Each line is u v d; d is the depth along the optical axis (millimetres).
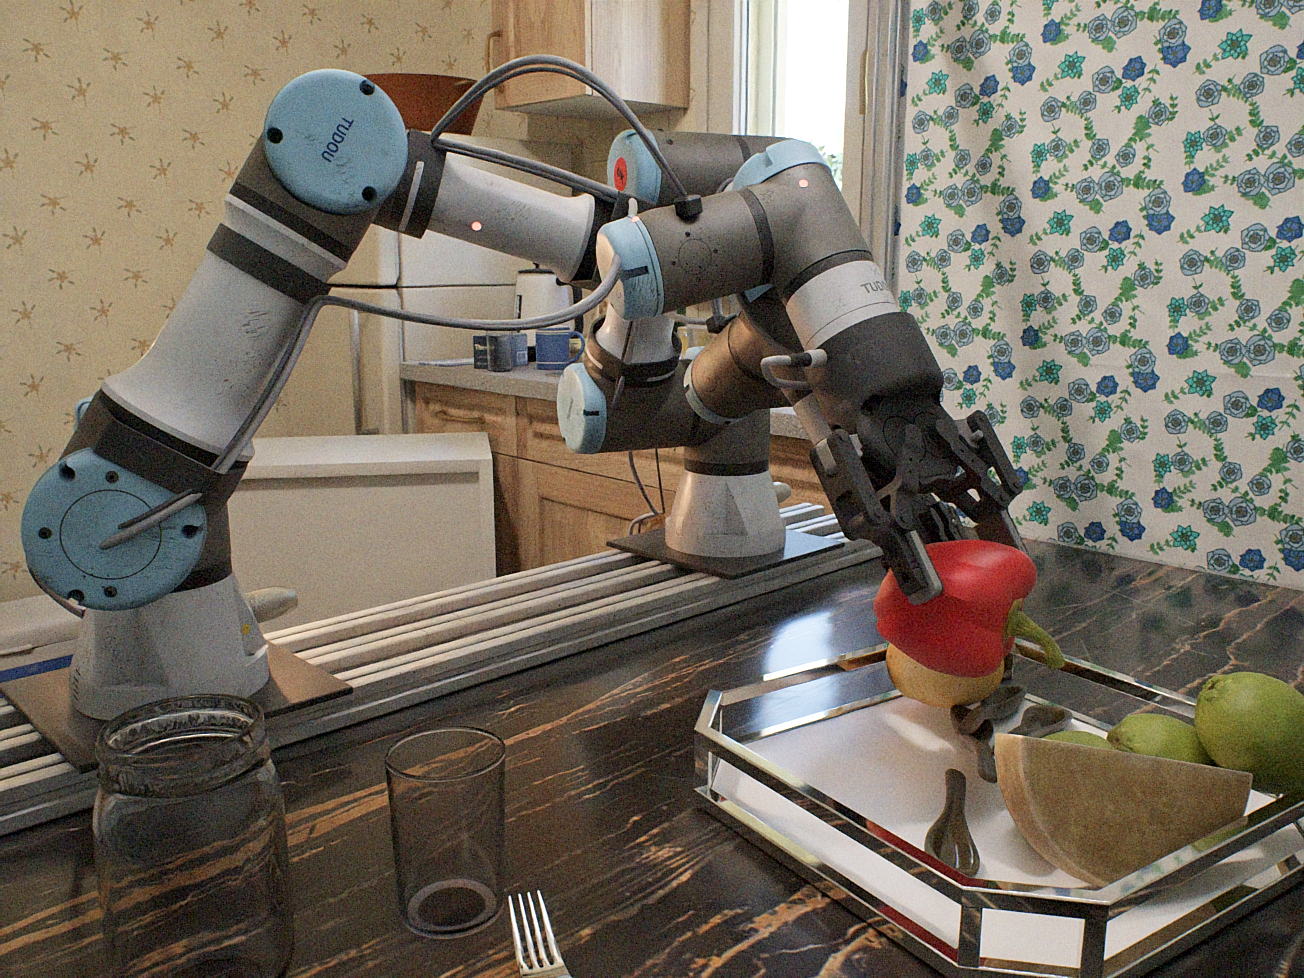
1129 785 565
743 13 2553
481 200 730
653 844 640
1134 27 1167
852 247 675
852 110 2343
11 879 604
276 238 602
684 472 1153
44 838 646
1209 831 572
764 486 1135
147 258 2843
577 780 718
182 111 2848
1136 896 504
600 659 934
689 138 928
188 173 2881
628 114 651
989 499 666
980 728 758
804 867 599
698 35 2644
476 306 2841
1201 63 1125
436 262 2742
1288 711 588
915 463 635
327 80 582
